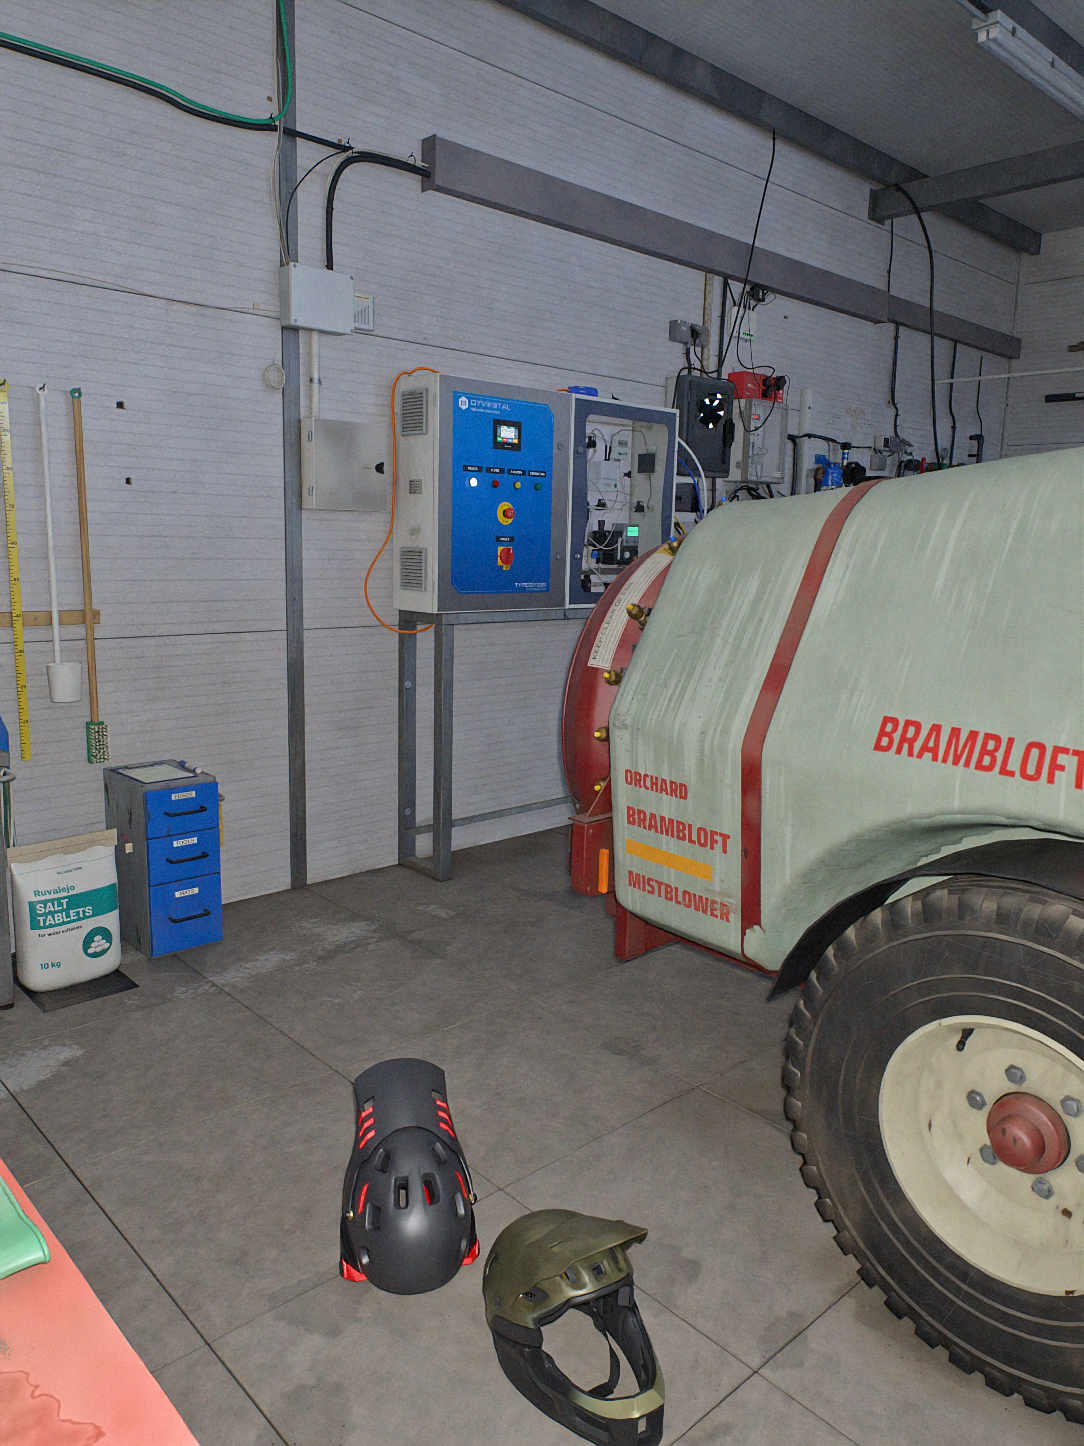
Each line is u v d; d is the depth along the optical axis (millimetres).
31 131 2812
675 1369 1605
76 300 2950
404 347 3700
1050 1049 1533
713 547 2018
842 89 4577
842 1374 1604
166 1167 2076
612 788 2055
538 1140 2203
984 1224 1618
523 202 3866
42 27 2794
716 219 4709
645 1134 2236
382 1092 1843
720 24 4030
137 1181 2029
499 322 3968
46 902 2773
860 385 5688
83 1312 523
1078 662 1427
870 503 1815
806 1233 1930
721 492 5015
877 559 1738
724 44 4191
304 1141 2177
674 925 1989
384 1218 1675
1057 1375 1484
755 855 1800
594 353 4323
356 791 3837
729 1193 2042
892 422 5879
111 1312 1690
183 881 3078
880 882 1607
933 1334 1625
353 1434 1474
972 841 1778
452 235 3768
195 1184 2025
